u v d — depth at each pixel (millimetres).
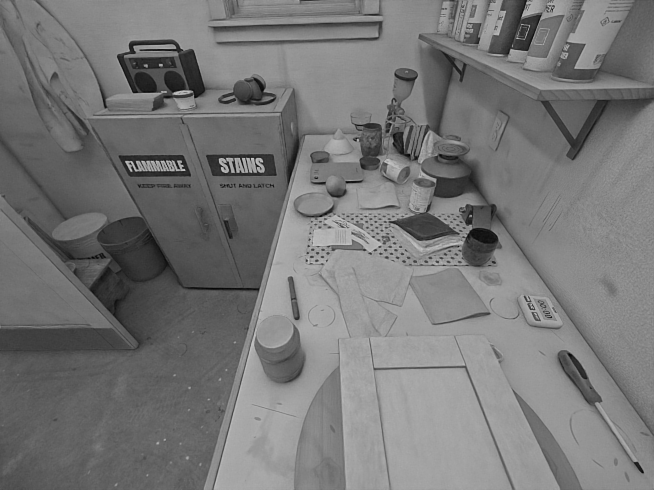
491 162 995
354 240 865
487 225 882
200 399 1360
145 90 1287
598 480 434
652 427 479
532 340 611
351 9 1265
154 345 1582
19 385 1434
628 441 470
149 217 1456
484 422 410
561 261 678
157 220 1467
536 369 564
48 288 1217
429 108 1468
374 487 354
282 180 1280
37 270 1128
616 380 542
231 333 1627
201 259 1652
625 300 526
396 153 1356
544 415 502
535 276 748
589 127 598
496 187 962
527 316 643
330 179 1029
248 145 1176
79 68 1330
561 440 474
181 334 1631
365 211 996
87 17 1271
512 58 659
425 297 701
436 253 815
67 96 1404
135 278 1921
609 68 561
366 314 654
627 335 522
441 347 492
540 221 750
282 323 508
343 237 879
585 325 611
